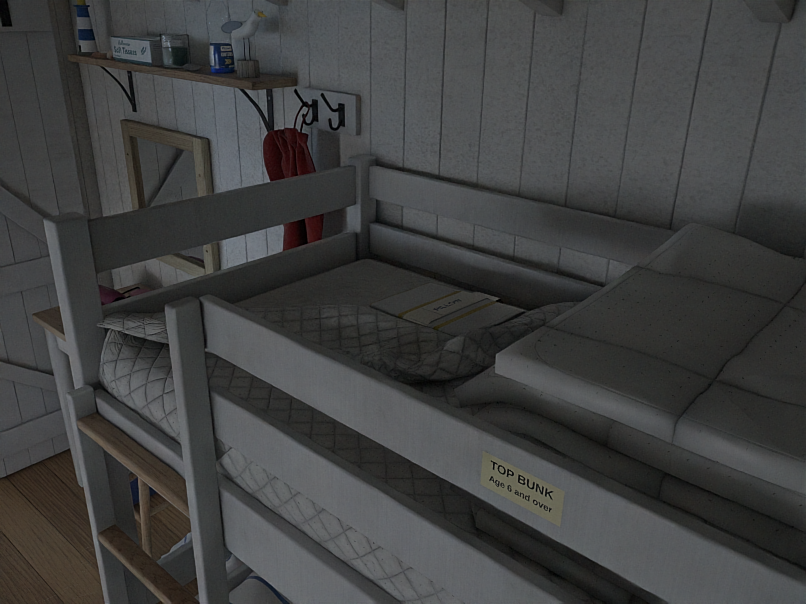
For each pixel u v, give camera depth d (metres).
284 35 1.891
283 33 1.891
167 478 1.159
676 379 0.715
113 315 1.337
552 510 0.652
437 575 0.795
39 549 2.517
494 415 0.795
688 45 1.226
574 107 1.396
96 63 2.293
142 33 2.340
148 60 2.106
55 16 2.580
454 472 0.728
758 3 1.057
